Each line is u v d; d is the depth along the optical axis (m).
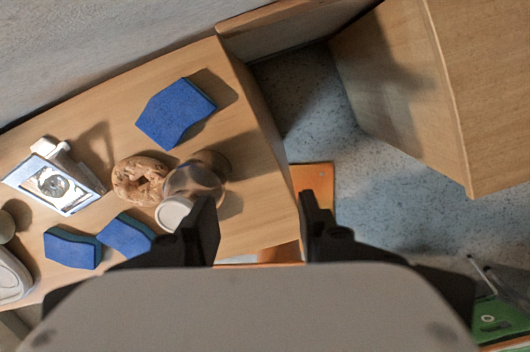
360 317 0.058
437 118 0.523
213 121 0.419
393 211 1.338
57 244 0.480
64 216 0.489
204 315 0.061
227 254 0.503
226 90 0.402
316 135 1.221
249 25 0.381
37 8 0.160
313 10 0.485
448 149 0.530
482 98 0.426
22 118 0.448
